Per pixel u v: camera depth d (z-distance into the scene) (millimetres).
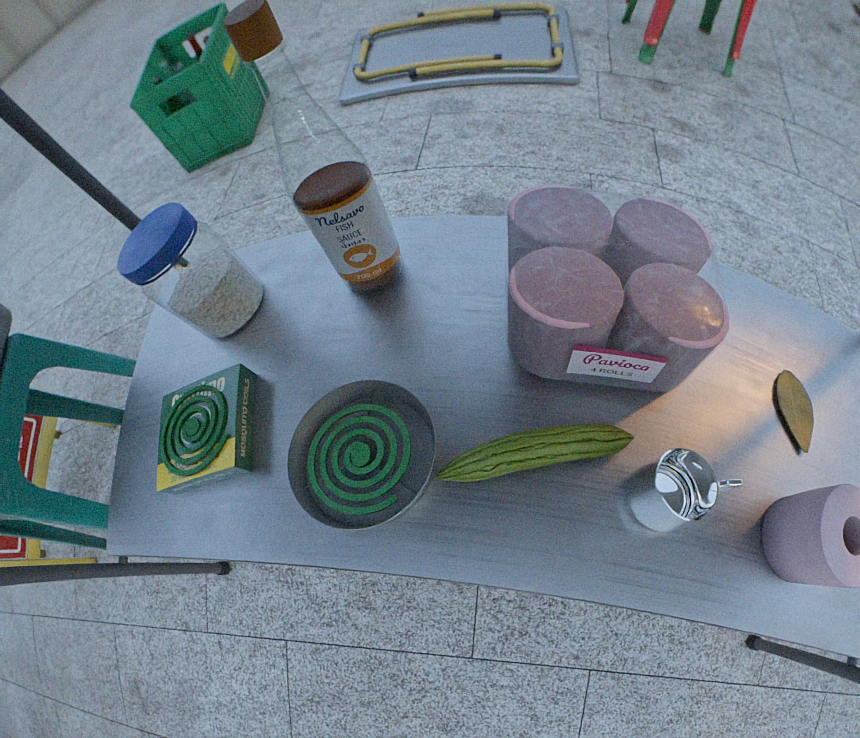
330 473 343
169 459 332
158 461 333
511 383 327
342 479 339
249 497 371
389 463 333
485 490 354
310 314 317
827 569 254
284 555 382
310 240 287
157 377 338
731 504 334
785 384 289
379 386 315
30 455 448
